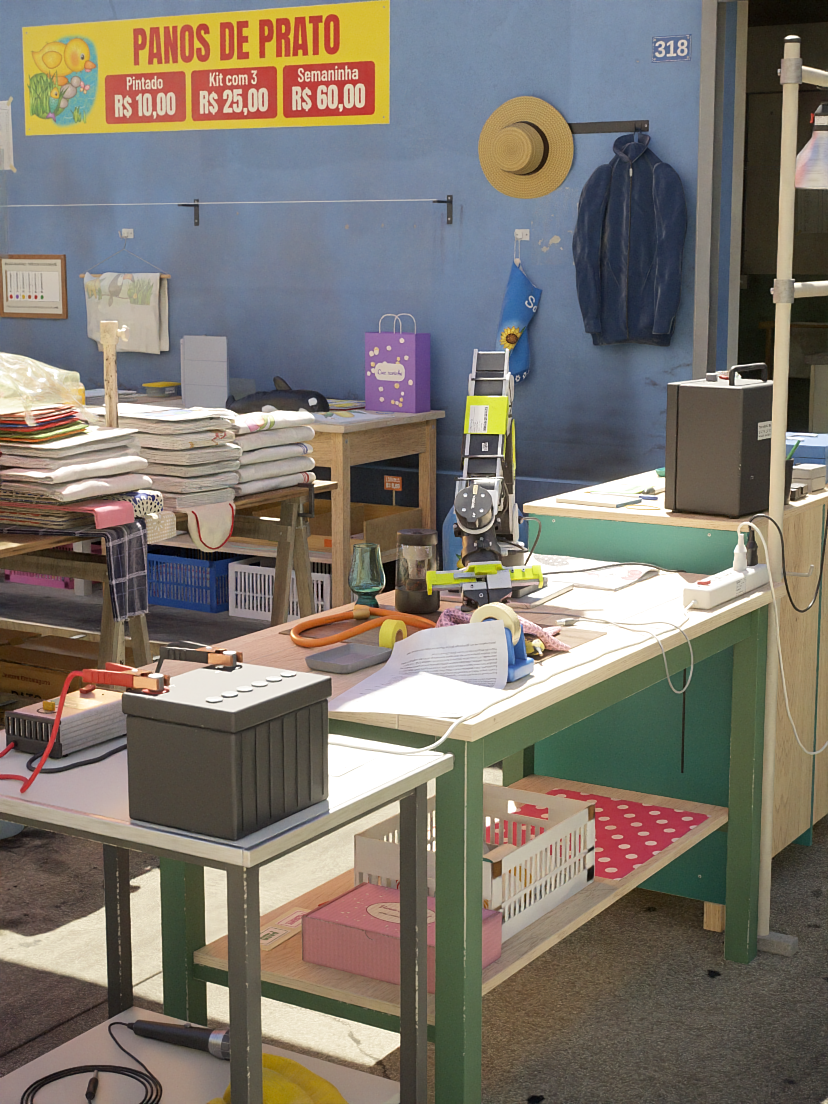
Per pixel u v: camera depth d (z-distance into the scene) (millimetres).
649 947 3584
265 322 7357
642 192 6323
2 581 7463
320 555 6630
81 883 3942
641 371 6507
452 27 6708
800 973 3457
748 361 11334
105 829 2109
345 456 6414
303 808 2138
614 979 3428
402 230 6950
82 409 5045
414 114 6848
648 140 6278
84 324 7872
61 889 3906
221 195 7381
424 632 2713
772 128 11034
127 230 7663
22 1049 3131
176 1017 2812
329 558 6567
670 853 3245
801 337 10943
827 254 10967
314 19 7018
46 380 8038
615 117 6417
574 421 6679
